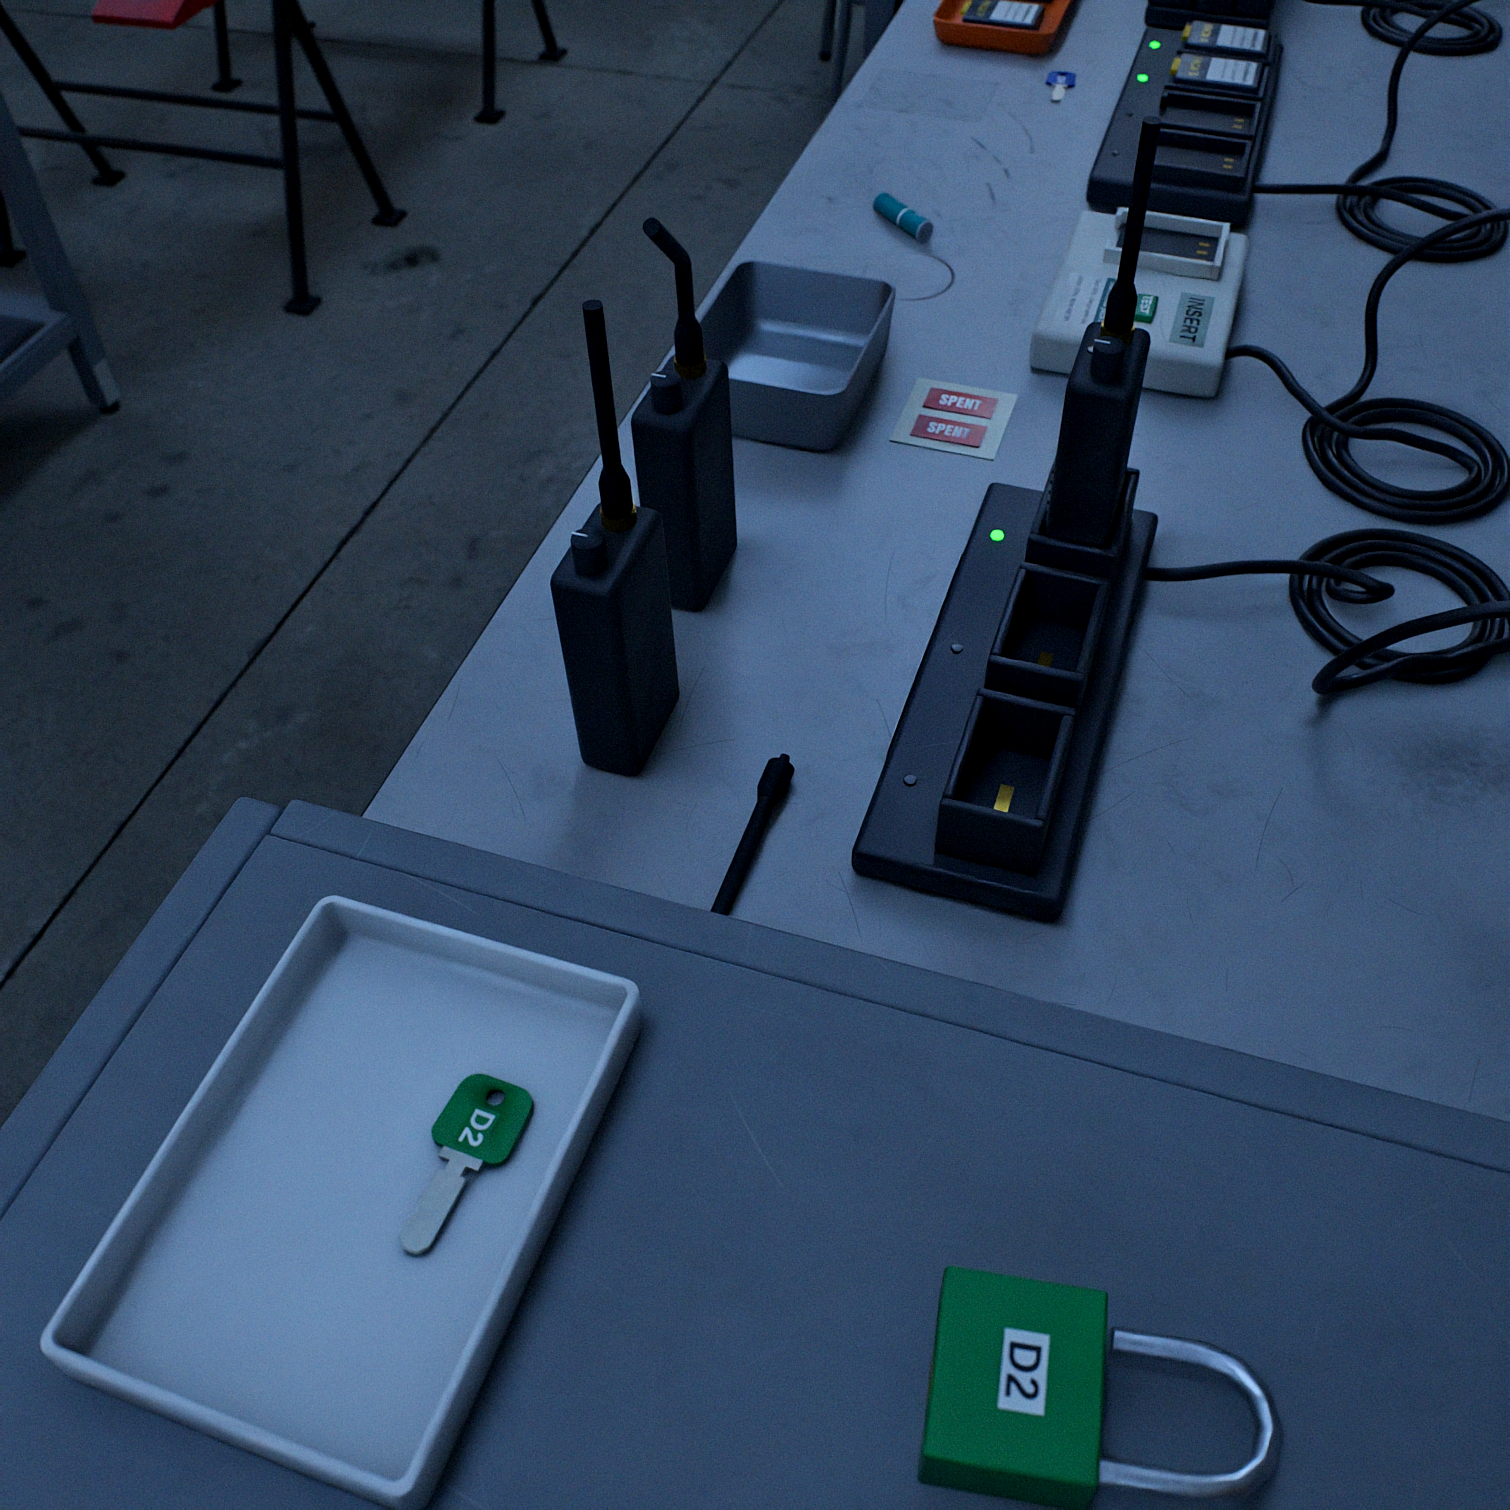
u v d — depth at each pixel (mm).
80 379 2361
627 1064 404
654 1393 345
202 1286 361
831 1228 371
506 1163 382
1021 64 1150
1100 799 653
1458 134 1060
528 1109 388
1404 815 642
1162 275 882
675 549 709
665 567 633
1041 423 836
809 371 869
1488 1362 343
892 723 687
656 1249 368
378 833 460
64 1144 391
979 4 1191
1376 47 1161
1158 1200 373
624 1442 338
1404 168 1027
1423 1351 345
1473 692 690
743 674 711
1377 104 1094
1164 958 597
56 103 2766
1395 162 1033
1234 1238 366
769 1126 390
